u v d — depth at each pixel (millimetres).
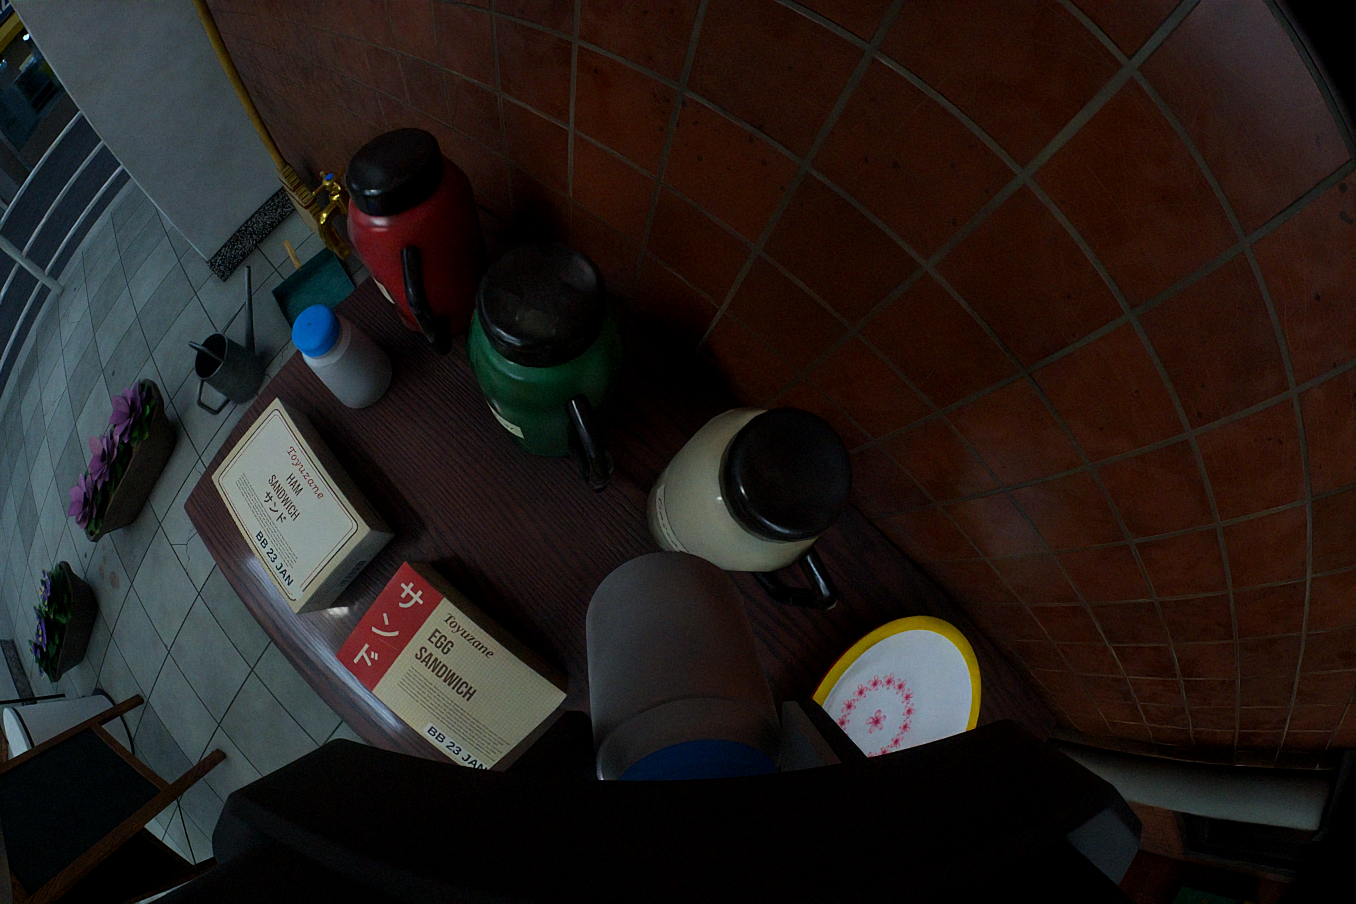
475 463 391
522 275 231
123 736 718
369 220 260
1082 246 114
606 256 383
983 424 232
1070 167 96
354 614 349
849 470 229
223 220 1028
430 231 279
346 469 375
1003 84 92
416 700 293
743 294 308
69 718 480
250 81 558
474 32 228
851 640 394
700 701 97
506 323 224
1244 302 51
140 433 869
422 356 406
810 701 97
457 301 365
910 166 153
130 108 416
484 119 316
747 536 243
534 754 75
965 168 134
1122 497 168
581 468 352
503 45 229
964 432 250
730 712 96
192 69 518
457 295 358
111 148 442
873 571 411
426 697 294
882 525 414
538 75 241
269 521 305
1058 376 167
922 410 266
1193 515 120
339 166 648
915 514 358
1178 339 93
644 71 198
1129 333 117
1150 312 101
